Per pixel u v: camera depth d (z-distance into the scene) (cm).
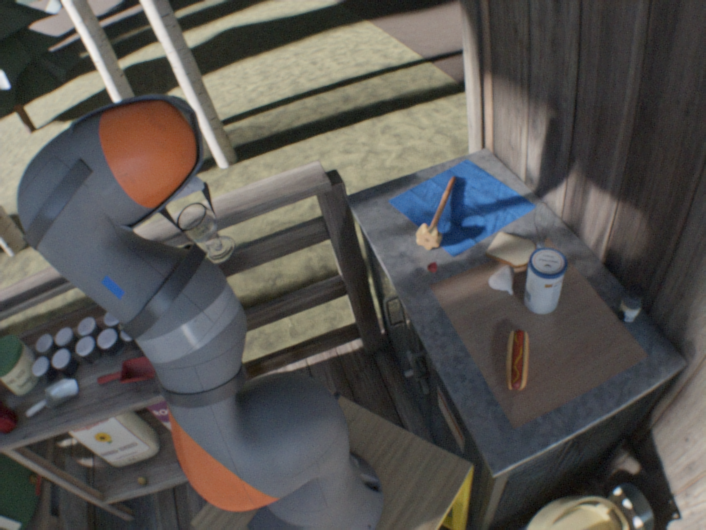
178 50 273.5
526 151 128.3
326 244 263.3
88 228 43.2
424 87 379.0
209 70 523.1
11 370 113.8
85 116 41.5
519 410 88.0
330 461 62.1
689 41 58.2
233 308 53.6
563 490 141.5
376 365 203.0
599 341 94.4
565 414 85.1
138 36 805.0
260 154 348.8
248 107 416.4
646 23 65.3
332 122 362.5
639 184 85.8
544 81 104.9
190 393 51.0
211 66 532.8
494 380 93.9
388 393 192.3
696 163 67.5
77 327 136.8
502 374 94.5
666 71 66.0
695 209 71.6
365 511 80.6
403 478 89.9
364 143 331.1
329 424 60.4
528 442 83.0
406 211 136.3
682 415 90.4
